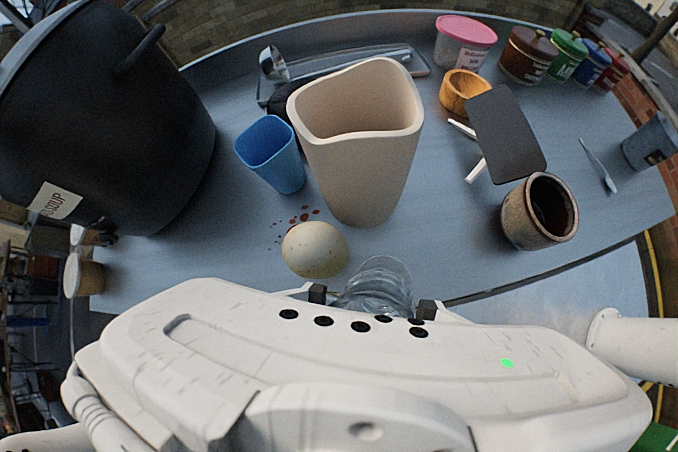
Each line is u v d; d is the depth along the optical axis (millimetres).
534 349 56
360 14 310
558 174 249
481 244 242
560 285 222
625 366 108
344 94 170
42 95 66
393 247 258
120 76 124
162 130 205
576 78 285
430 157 286
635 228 190
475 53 270
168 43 1110
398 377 53
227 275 277
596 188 229
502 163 216
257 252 280
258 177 314
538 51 226
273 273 269
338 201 198
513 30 245
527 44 232
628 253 200
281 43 356
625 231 196
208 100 403
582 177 239
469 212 256
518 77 301
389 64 129
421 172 281
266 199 301
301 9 1159
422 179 278
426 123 303
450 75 282
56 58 64
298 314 82
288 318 78
